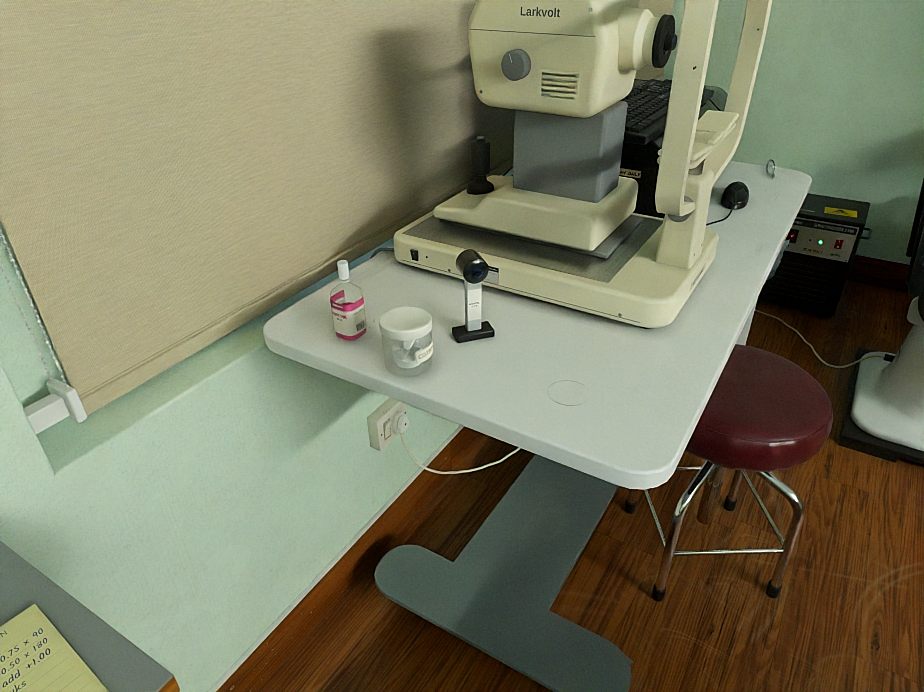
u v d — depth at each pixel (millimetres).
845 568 1583
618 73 952
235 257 1083
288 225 1167
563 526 1571
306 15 1070
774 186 1486
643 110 1263
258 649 1306
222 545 1151
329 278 1303
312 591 1419
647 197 1246
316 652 1422
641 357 905
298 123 1120
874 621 1462
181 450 1010
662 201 825
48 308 841
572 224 1012
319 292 1085
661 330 965
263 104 1045
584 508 1619
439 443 1795
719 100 1506
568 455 752
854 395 2066
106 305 909
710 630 1450
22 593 625
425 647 1427
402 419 1471
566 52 911
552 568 1469
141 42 849
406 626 1471
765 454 1225
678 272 988
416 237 1118
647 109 1277
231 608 1221
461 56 1486
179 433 997
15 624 590
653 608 1499
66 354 879
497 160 1771
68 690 537
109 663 563
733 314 1001
